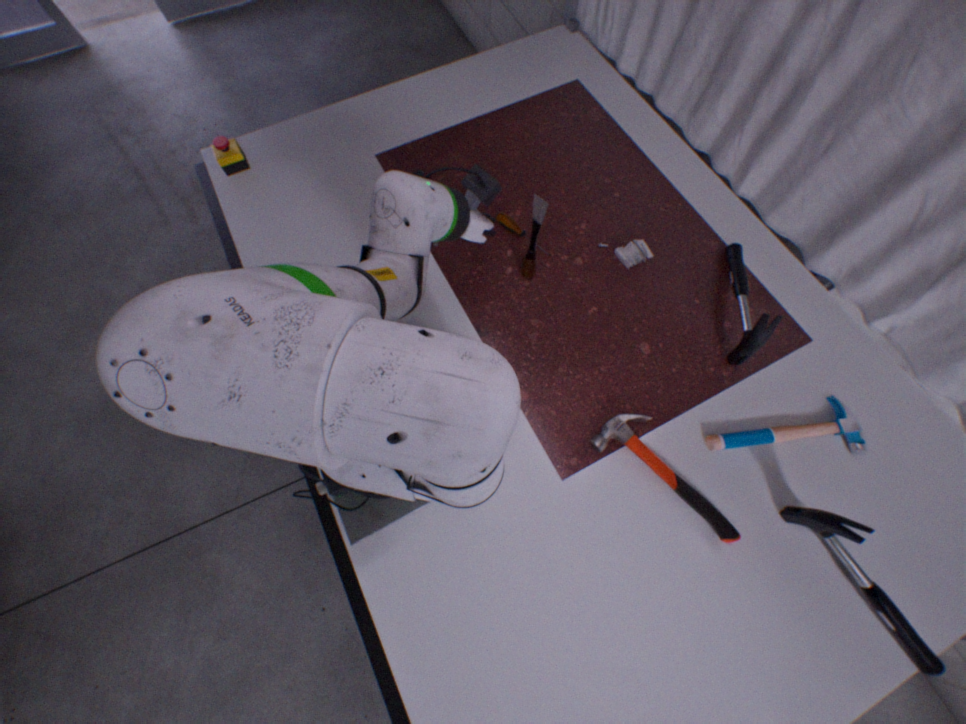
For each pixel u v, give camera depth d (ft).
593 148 3.932
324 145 3.973
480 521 2.729
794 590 2.573
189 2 8.650
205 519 5.182
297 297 0.902
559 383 3.072
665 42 3.775
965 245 2.559
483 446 0.821
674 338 3.201
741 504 2.759
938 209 2.587
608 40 4.324
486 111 4.130
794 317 3.268
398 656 2.457
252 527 5.145
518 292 3.359
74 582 4.932
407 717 2.358
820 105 2.891
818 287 3.367
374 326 0.900
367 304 0.960
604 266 3.445
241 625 4.760
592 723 2.336
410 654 2.461
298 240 3.566
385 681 2.421
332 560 5.004
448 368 0.825
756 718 2.340
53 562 5.012
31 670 4.613
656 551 2.658
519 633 2.497
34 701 4.509
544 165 3.857
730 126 3.578
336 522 2.741
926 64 2.329
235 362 0.801
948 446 2.892
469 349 0.866
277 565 4.987
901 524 2.709
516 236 3.562
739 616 2.523
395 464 0.879
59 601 4.859
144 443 5.536
